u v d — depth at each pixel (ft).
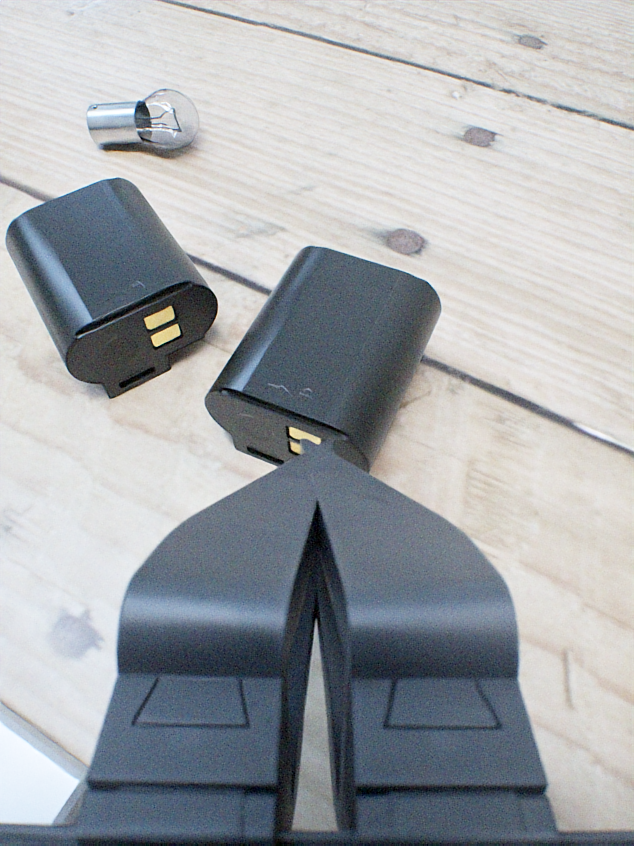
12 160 0.846
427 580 0.243
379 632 0.230
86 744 0.483
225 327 0.687
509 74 0.913
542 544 0.553
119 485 0.595
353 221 0.764
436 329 0.677
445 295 0.701
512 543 0.555
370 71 0.926
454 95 0.890
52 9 1.053
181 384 0.651
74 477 0.600
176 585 0.240
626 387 0.633
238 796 0.200
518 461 0.595
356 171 0.811
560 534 0.557
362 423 0.506
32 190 0.813
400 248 0.739
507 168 0.807
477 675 0.232
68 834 0.201
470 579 0.242
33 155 0.850
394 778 0.202
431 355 0.660
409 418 0.622
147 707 0.224
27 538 0.570
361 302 0.558
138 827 0.192
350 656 0.230
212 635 0.231
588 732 0.477
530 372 0.646
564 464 0.592
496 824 0.192
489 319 0.682
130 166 0.831
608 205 0.767
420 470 0.593
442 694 0.228
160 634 0.231
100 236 0.610
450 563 0.256
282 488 0.354
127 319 0.572
